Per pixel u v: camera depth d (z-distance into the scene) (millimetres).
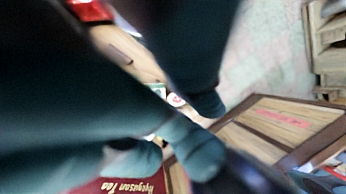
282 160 707
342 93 1687
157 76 266
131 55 229
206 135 53
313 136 701
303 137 740
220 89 1222
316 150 645
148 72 255
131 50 225
